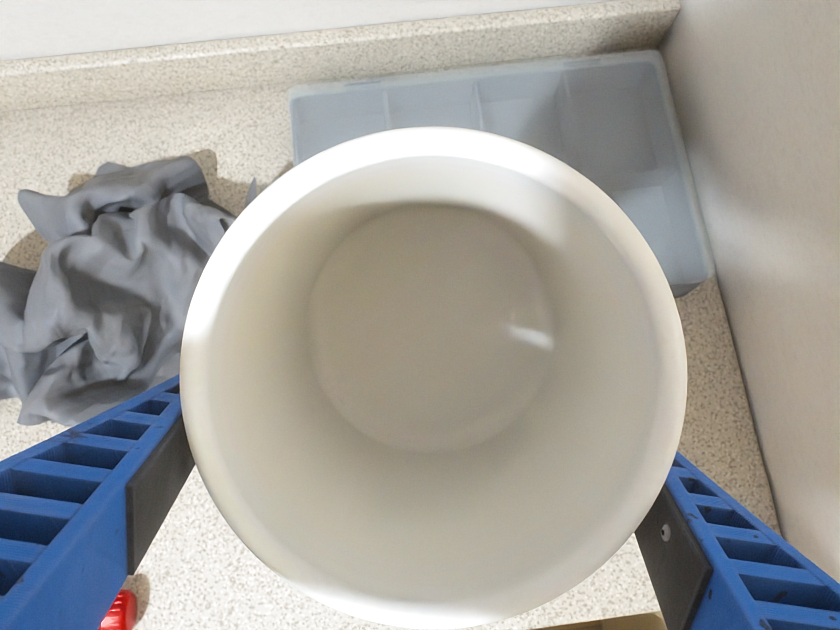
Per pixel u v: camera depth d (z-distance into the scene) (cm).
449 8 53.9
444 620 10.6
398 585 11.3
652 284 10.2
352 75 58.0
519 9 55.1
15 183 55.3
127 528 9.3
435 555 12.5
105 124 56.8
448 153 10.3
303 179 10.2
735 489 50.0
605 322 13.4
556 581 10.6
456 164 11.1
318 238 15.2
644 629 105.0
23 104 56.1
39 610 7.2
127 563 9.6
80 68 52.7
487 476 16.3
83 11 49.2
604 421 13.0
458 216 19.2
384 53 55.7
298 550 11.0
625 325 12.0
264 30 53.6
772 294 47.6
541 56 58.8
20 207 54.8
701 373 52.2
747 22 46.7
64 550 7.7
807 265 43.3
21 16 48.9
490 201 15.1
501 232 19.1
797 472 47.1
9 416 50.5
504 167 10.4
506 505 14.1
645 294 10.4
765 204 47.1
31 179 55.4
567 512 12.1
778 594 9.2
